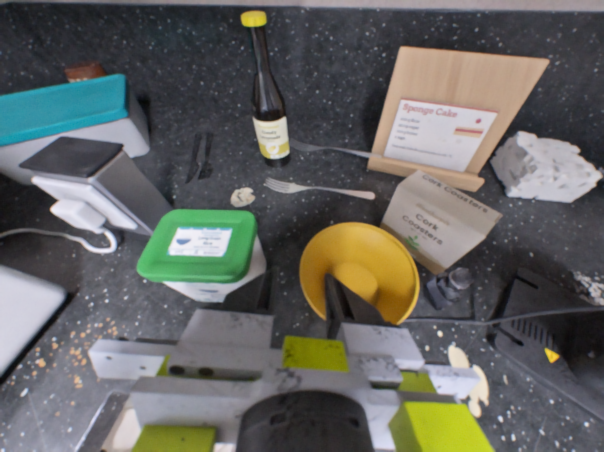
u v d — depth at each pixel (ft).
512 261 1.026
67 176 0.829
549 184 1.146
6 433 0.719
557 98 1.373
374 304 0.916
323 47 1.421
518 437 0.684
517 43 1.215
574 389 0.720
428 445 0.258
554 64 1.251
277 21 1.364
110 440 0.881
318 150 1.553
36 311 0.824
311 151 1.548
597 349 0.699
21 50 1.697
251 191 1.329
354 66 1.468
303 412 0.254
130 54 1.727
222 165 1.484
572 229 1.120
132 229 1.128
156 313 0.930
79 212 0.873
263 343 0.349
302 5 1.316
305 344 0.321
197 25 1.473
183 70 1.739
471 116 1.159
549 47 1.201
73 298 0.976
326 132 1.681
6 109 1.355
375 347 0.382
